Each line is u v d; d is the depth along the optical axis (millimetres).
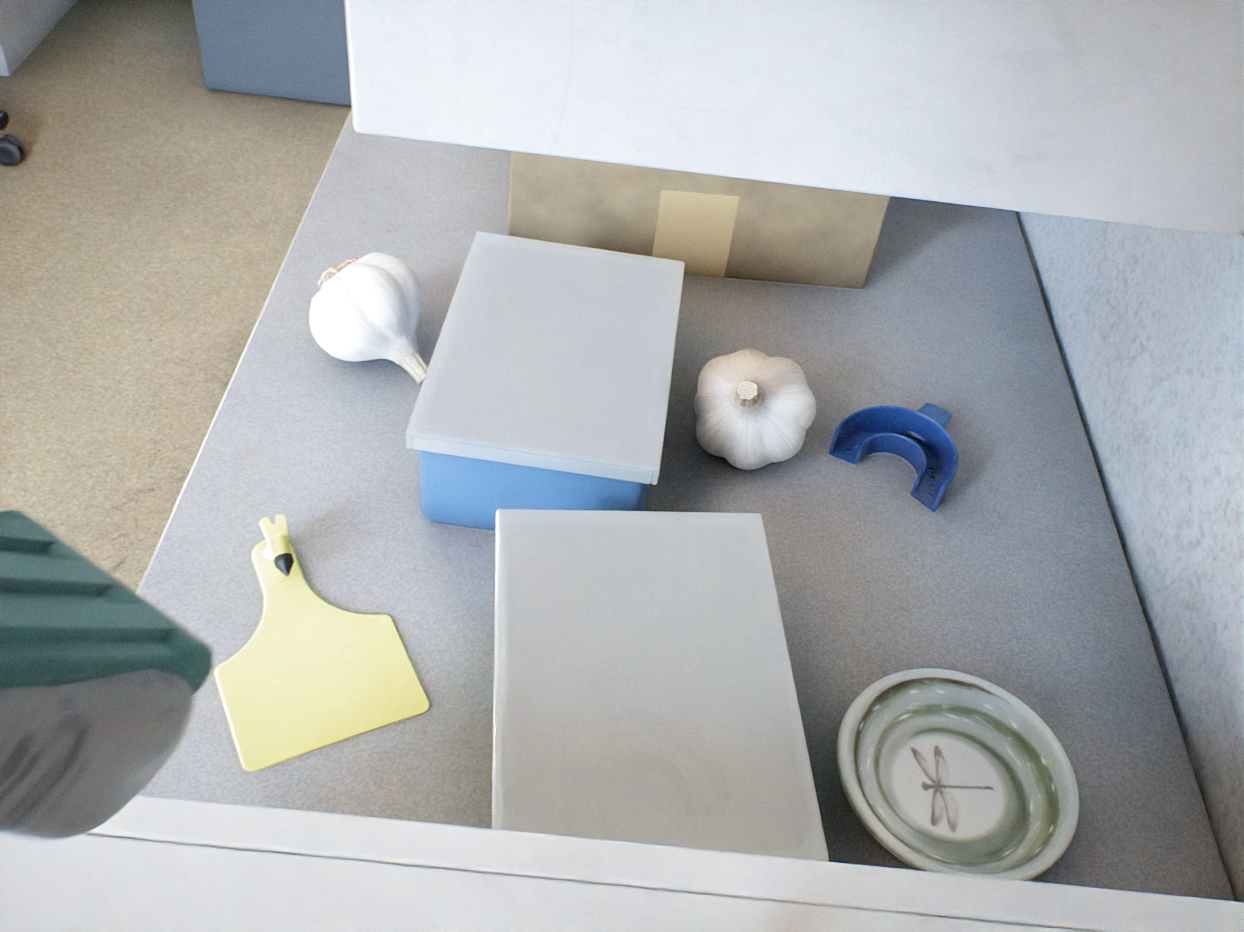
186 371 1923
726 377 586
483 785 470
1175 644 550
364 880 295
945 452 619
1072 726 519
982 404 667
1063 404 675
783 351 682
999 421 659
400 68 193
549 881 300
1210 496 533
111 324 1984
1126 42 183
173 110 2473
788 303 715
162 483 1749
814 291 727
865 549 580
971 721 502
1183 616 545
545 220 696
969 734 499
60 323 1973
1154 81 188
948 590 567
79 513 1694
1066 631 557
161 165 2327
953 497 612
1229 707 500
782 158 200
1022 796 480
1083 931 305
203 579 527
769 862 309
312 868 296
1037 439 651
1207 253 560
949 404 664
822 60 188
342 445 594
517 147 202
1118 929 306
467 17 186
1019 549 591
